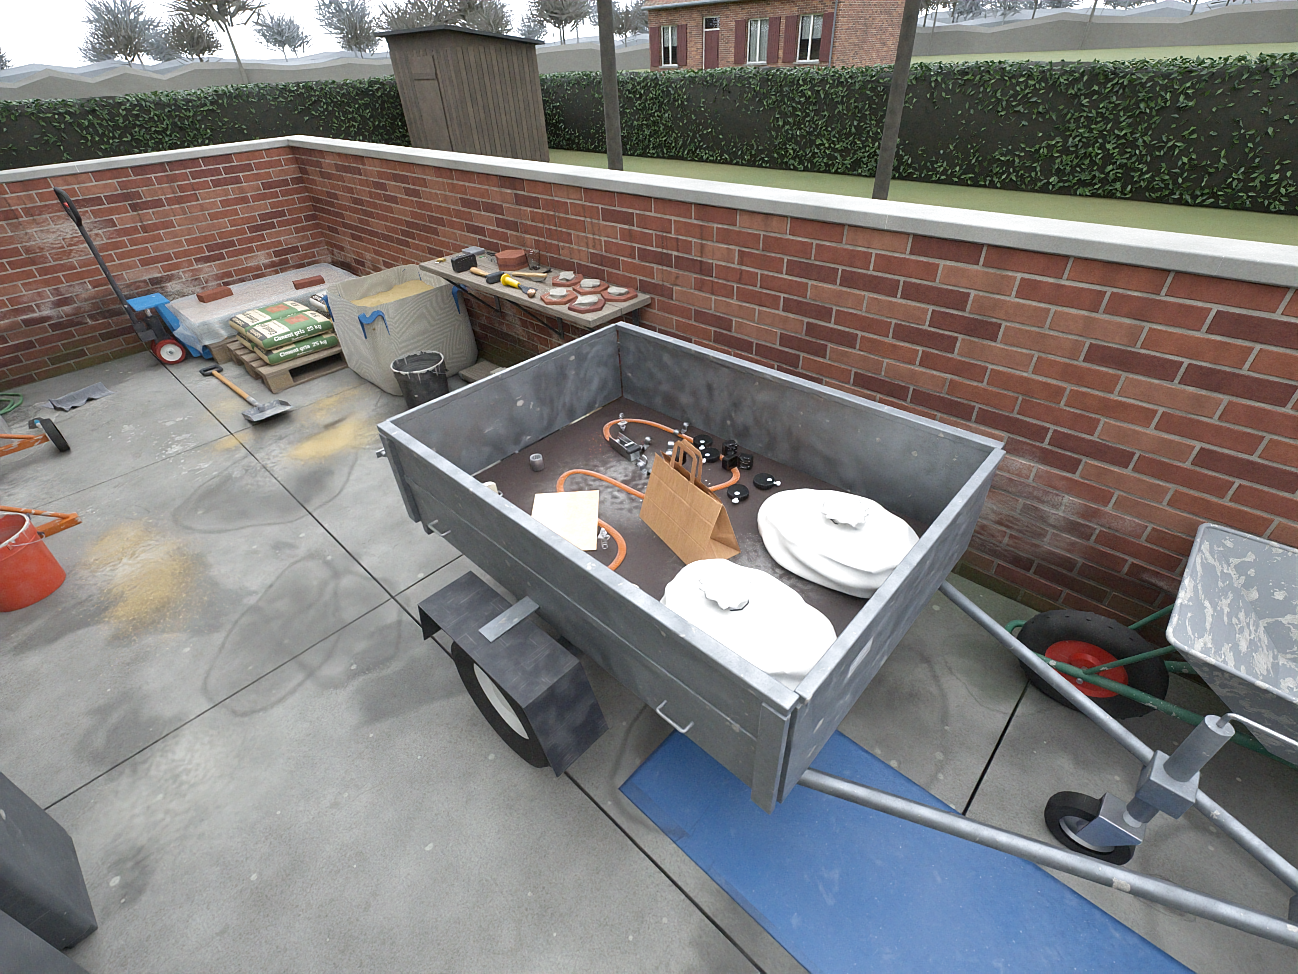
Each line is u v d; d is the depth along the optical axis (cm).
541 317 357.4
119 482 322.0
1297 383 147.3
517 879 158.4
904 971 139.1
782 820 167.2
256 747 192.6
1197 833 159.9
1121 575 196.8
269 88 1030.7
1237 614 157.7
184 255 468.7
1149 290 158.3
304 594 247.4
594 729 156.4
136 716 203.9
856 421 190.9
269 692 209.3
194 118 971.9
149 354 467.5
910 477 186.8
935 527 137.7
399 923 151.5
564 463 227.9
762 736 110.9
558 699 147.8
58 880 147.8
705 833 165.4
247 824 173.1
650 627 126.1
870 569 161.5
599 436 242.6
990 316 187.7
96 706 207.9
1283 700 125.6
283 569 260.3
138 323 429.0
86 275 432.4
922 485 185.1
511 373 219.0
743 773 127.5
